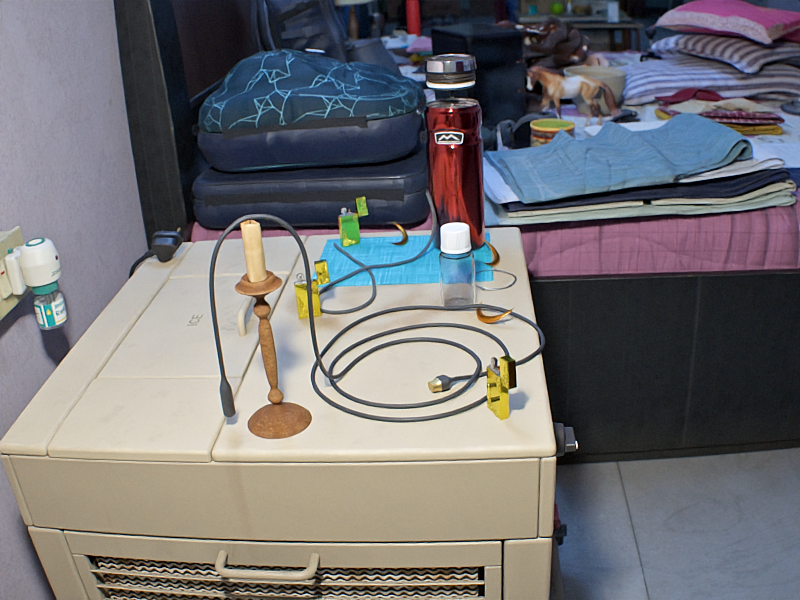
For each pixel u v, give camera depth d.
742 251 1.418
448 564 0.766
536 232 1.432
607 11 4.358
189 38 1.493
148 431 0.762
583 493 1.524
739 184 1.400
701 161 1.388
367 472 0.726
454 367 0.840
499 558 0.760
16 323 1.014
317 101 1.344
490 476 0.721
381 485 0.731
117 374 0.868
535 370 0.823
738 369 1.493
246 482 0.739
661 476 1.546
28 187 1.050
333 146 1.366
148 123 1.362
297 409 0.767
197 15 1.545
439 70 1.010
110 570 0.810
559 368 1.511
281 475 0.733
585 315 1.465
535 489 0.724
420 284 1.029
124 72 1.325
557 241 1.433
